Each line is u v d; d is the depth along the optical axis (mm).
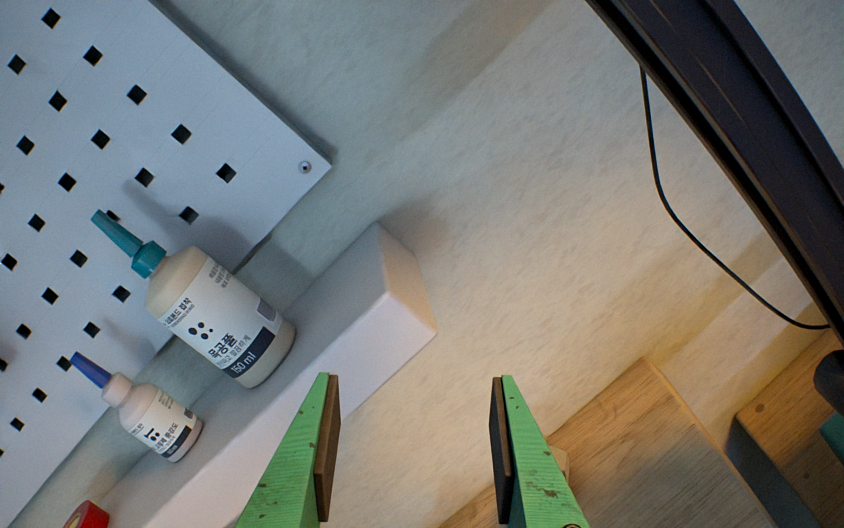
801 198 196
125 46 419
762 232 540
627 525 458
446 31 459
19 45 409
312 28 450
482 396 568
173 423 462
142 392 459
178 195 459
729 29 171
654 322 560
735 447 623
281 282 514
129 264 473
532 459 140
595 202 516
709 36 175
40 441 519
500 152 494
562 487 132
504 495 142
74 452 551
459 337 546
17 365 492
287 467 137
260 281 512
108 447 552
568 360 564
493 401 164
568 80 480
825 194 196
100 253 468
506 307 540
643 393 535
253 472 428
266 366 439
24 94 421
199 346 433
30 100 423
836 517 455
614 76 482
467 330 544
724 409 603
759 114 184
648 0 166
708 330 569
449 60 467
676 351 573
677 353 574
